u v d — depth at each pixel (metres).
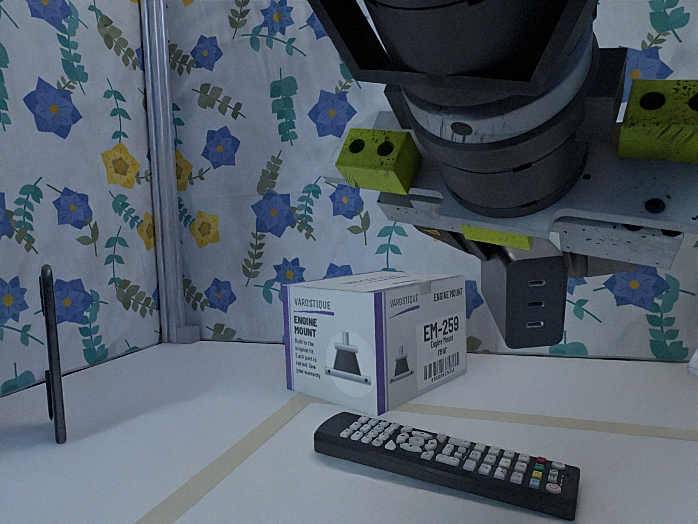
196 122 0.823
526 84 0.113
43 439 0.449
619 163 0.178
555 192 0.176
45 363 0.642
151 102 0.811
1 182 0.585
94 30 0.721
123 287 0.767
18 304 0.604
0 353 0.579
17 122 0.610
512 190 0.169
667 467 0.354
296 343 0.545
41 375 0.636
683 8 0.581
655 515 0.297
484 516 0.303
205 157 0.821
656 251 0.185
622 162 0.178
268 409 0.502
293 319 0.546
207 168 0.821
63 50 0.669
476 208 0.189
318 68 0.746
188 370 0.661
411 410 0.483
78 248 0.687
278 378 0.608
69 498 0.344
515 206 0.179
